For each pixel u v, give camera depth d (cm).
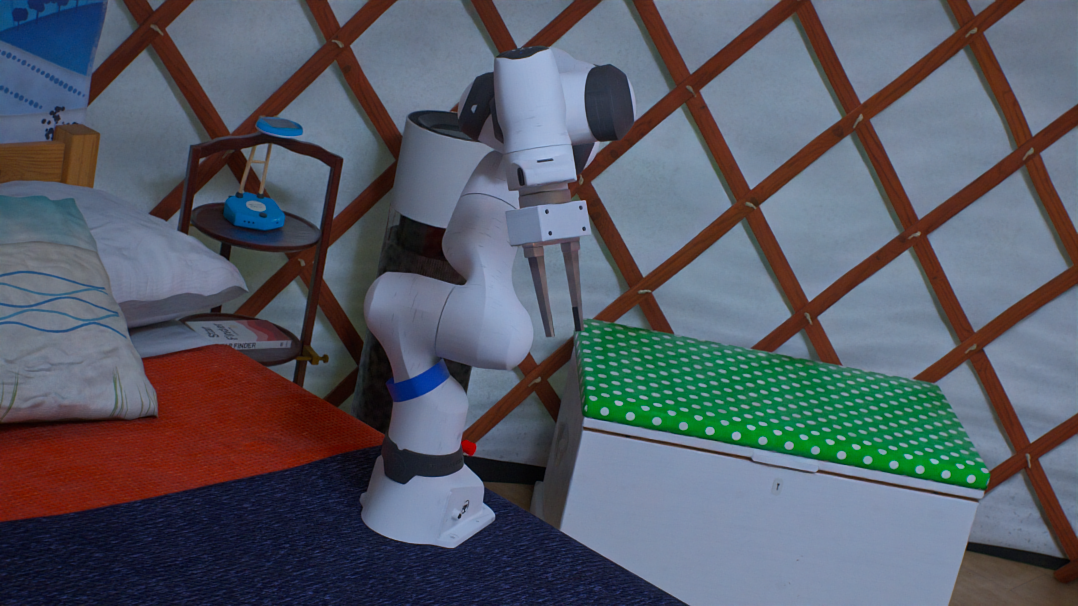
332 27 414.5
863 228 468.2
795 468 405.9
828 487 407.1
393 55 427.3
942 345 478.0
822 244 468.7
